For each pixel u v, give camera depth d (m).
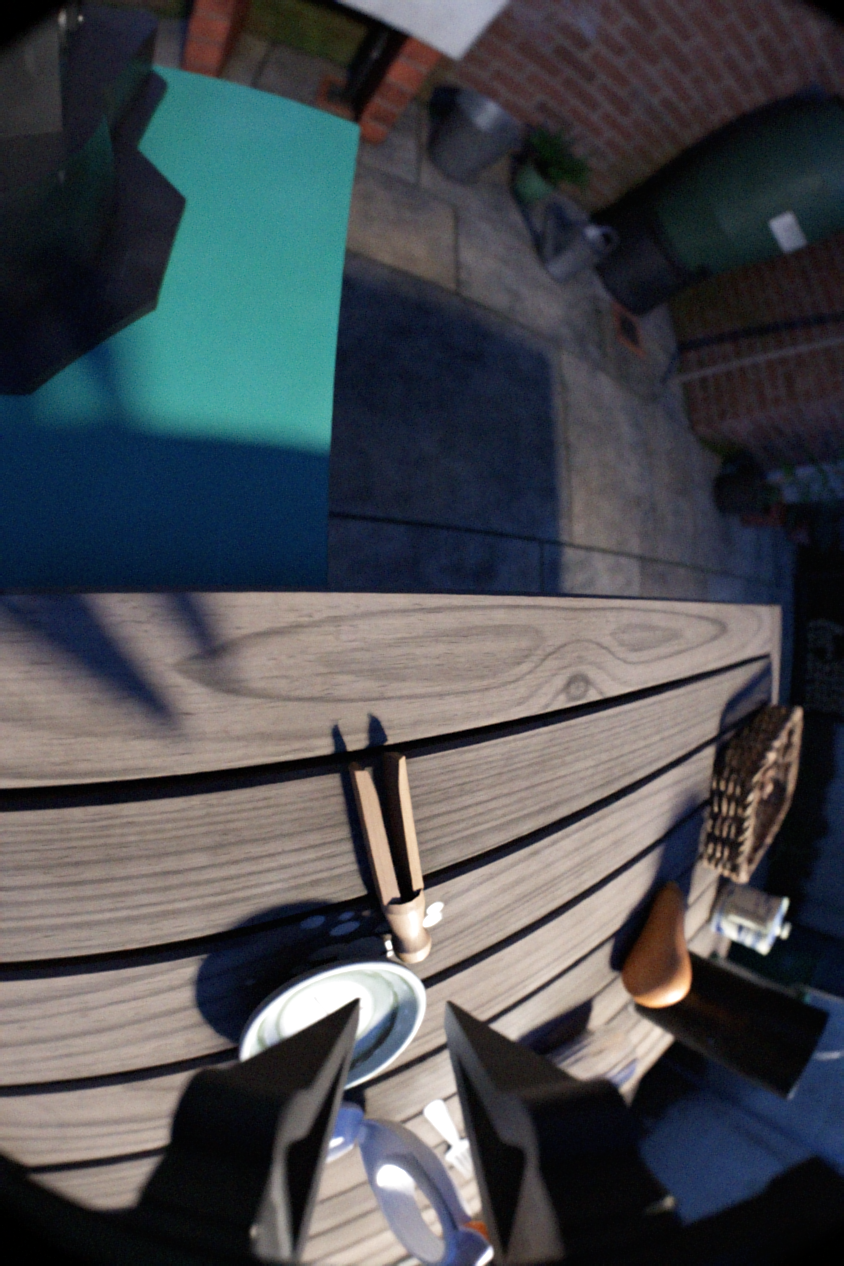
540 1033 0.265
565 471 1.331
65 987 0.102
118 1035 0.110
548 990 0.264
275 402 0.217
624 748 0.290
